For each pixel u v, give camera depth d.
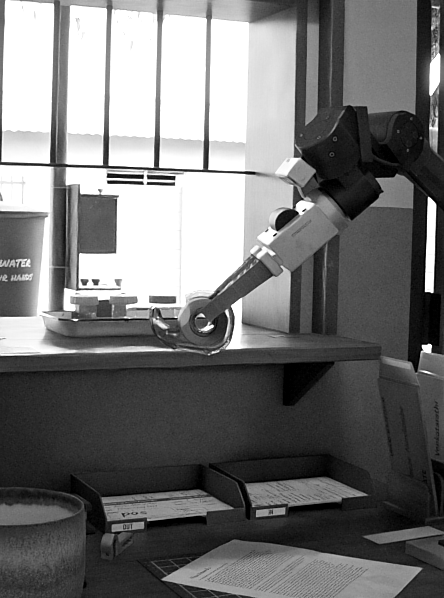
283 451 1.858
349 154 1.193
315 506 1.708
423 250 1.943
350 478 1.773
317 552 1.454
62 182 3.760
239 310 13.023
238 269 1.262
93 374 1.706
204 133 1.911
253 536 1.534
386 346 1.927
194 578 1.331
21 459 1.669
